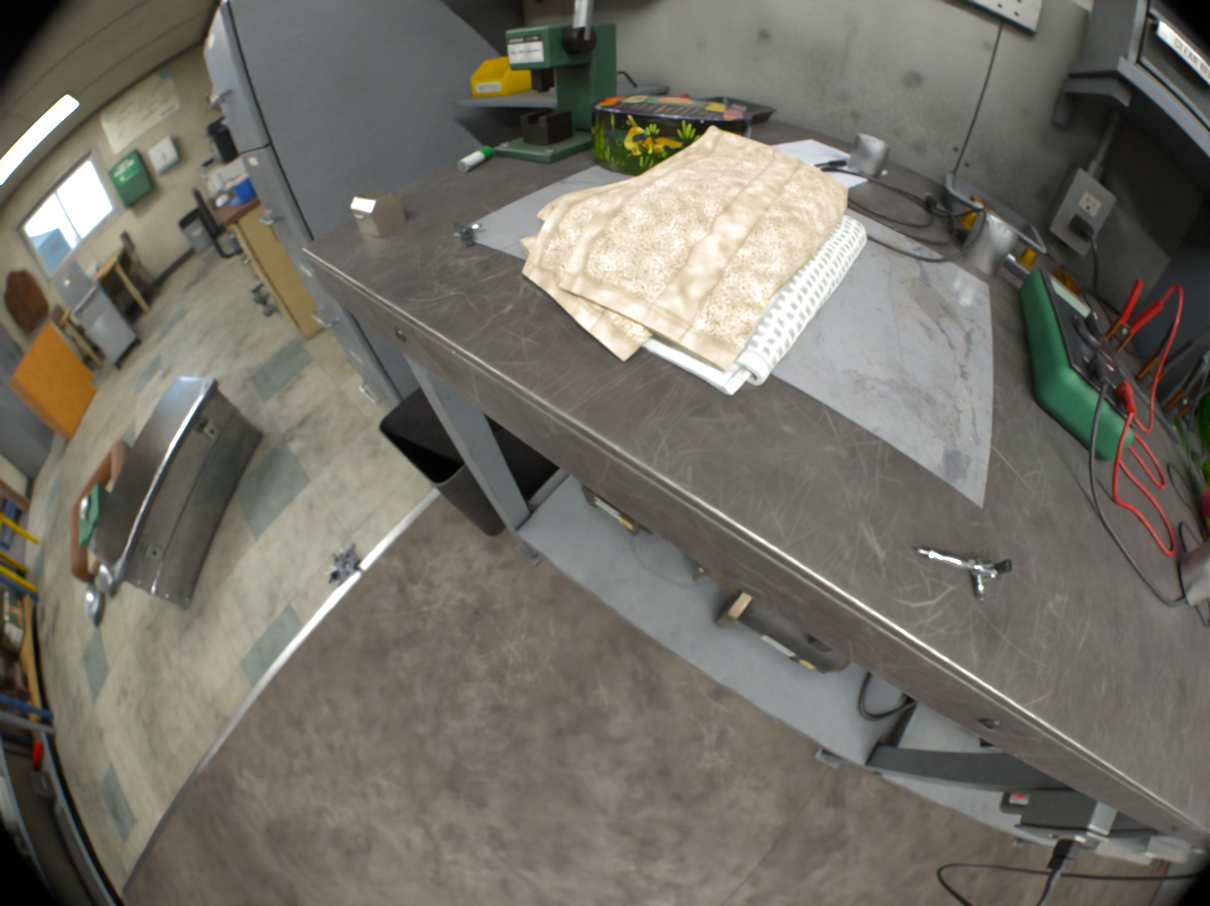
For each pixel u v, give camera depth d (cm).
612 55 31.2
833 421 17.4
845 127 46.2
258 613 91.8
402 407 86.4
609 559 83.0
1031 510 14.5
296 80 34.6
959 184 38.4
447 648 91.8
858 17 29.6
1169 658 7.3
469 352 19.9
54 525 94.0
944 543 14.0
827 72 40.4
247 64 25.5
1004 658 11.0
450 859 61.3
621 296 18.1
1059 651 10.4
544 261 21.0
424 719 81.6
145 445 84.8
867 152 34.6
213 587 94.1
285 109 37.0
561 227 19.9
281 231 66.8
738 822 68.1
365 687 84.4
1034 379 18.8
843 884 53.6
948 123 34.3
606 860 63.9
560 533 86.1
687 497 15.7
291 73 32.9
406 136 59.5
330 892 47.8
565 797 72.9
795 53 40.6
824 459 16.3
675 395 18.1
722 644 73.2
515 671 89.5
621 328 18.5
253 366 151.1
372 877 54.2
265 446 125.3
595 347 19.8
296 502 112.9
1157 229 16.2
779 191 19.4
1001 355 20.7
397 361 92.9
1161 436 17.1
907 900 45.3
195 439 94.3
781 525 14.8
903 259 26.0
